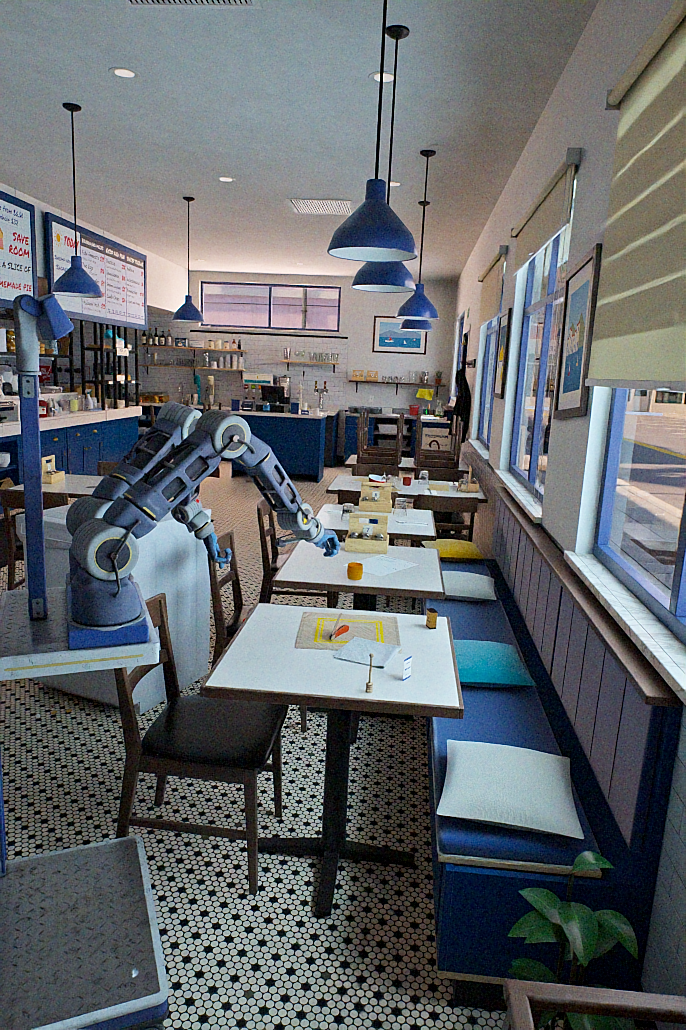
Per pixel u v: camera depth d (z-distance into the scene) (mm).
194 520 2104
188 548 3352
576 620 2326
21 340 1445
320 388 11643
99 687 3150
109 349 9169
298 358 11808
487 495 5487
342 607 4750
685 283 1670
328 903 2073
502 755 1927
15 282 6481
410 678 1962
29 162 5580
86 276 4430
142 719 3141
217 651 3064
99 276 8188
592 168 2744
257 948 1936
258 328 11830
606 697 1947
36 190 6517
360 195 6123
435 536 3717
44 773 2700
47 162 5555
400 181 5614
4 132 4854
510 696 2503
